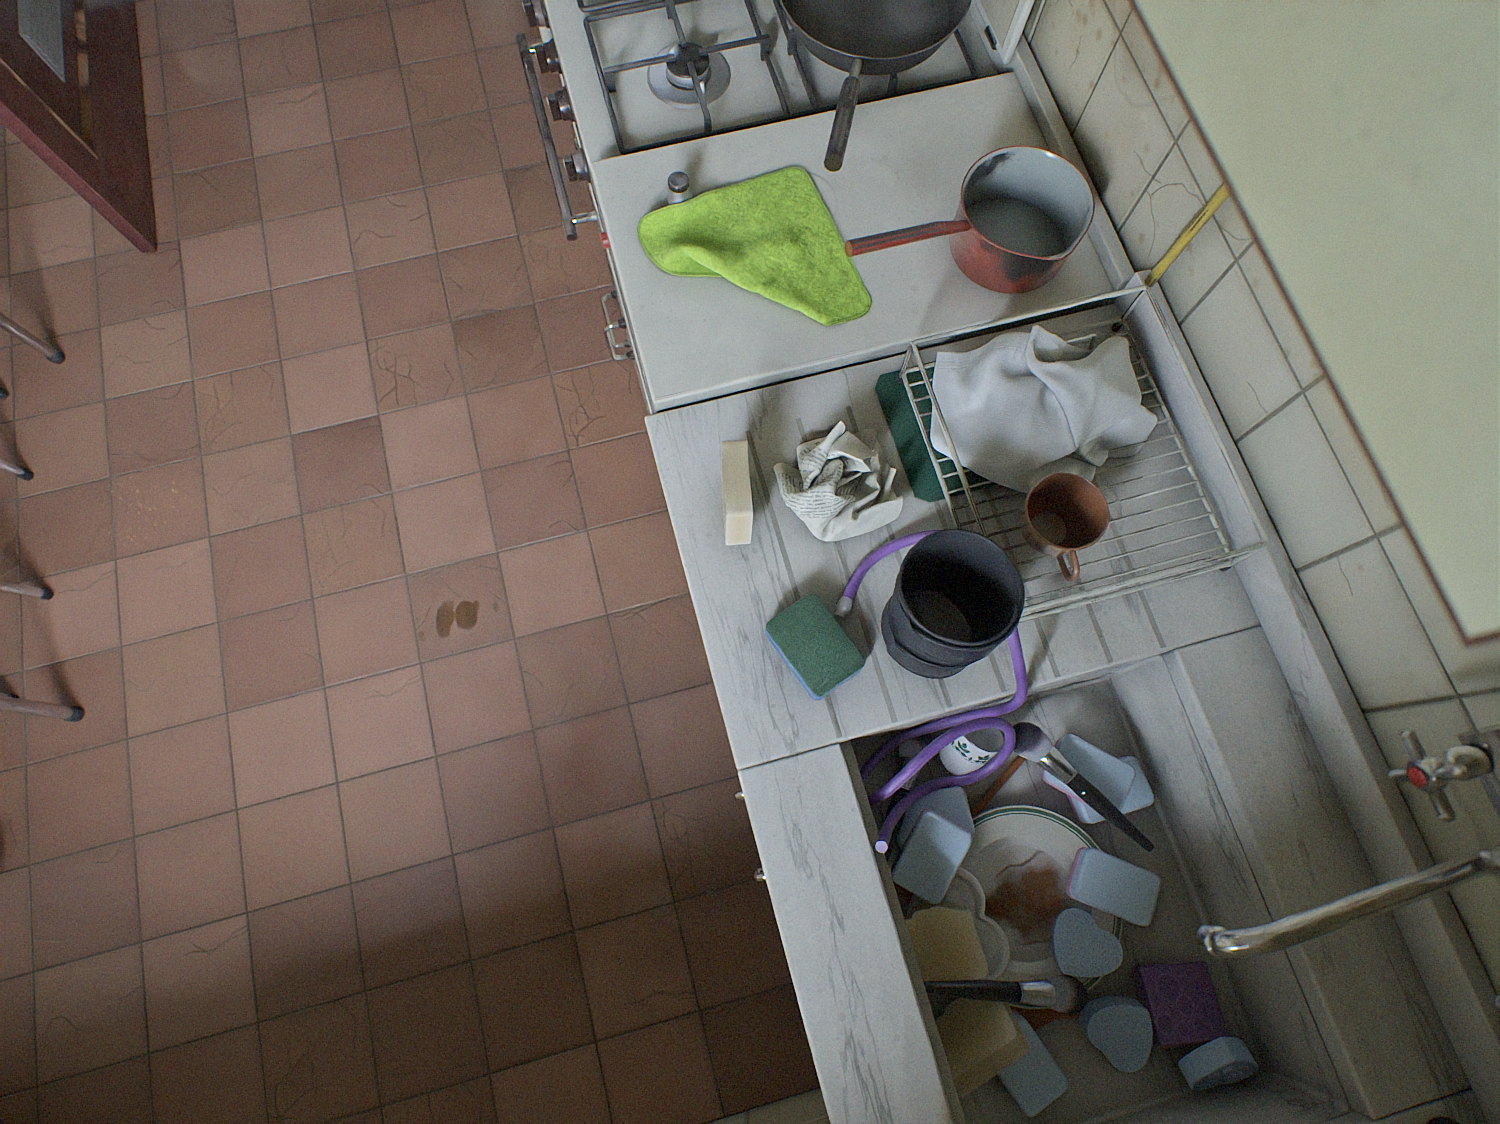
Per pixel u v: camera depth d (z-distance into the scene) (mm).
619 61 1138
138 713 1735
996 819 990
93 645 1774
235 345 1977
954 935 910
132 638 1779
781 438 961
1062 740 980
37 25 1804
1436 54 277
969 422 925
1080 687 1054
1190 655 894
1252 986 916
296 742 1721
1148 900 935
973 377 919
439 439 1913
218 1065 1555
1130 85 918
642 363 975
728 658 889
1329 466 784
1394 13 287
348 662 1768
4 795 1687
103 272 2030
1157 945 970
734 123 1110
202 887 1641
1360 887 829
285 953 1609
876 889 826
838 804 848
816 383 981
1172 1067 935
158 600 1802
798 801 849
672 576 1826
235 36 2238
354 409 1933
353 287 2024
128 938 1614
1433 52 278
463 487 1881
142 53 2219
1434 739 746
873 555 910
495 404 1939
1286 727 873
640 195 1035
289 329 1990
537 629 1791
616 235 1019
